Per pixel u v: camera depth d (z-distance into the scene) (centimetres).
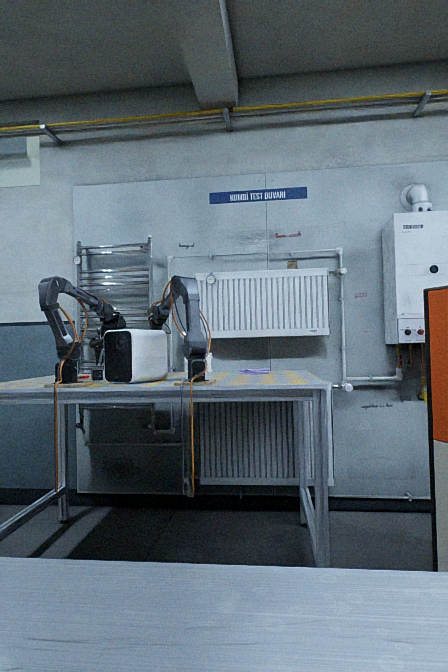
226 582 24.4
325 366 281.8
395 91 282.4
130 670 17.9
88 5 228.3
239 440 272.1
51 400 179.8
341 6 232.9
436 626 20.2
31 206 309.4
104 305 199.3
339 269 276.2
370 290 279.6
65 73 283.8
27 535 254.3
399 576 24.6
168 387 174.3
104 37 251.9
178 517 276.0
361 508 278.9
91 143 305.4
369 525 257.1
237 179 291.1
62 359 182.8
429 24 247.7
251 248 289.0
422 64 280.8
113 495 297.8
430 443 147.2
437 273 246.5
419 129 280.1
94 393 178.2
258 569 25.7
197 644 19.3
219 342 290.0
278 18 240.4
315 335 270.0
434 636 19.5
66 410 274.5
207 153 295.7
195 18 203.0
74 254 303.1
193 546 235.3
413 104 270.8
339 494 278.9
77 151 306.4
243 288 275.4
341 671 17.5
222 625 20.6
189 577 25.0
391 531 248.2
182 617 21.3
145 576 25.2
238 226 290.3
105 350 194.2
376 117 283.4
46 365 305.5
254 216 289.2
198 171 296.1
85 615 21.6
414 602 22.1
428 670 17.5
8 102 313.3
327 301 269.4
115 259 299.6
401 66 282.3
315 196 284.9
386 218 279.5
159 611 21.8
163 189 296.8
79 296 190.2
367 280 280.0
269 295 273.5
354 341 280.0
